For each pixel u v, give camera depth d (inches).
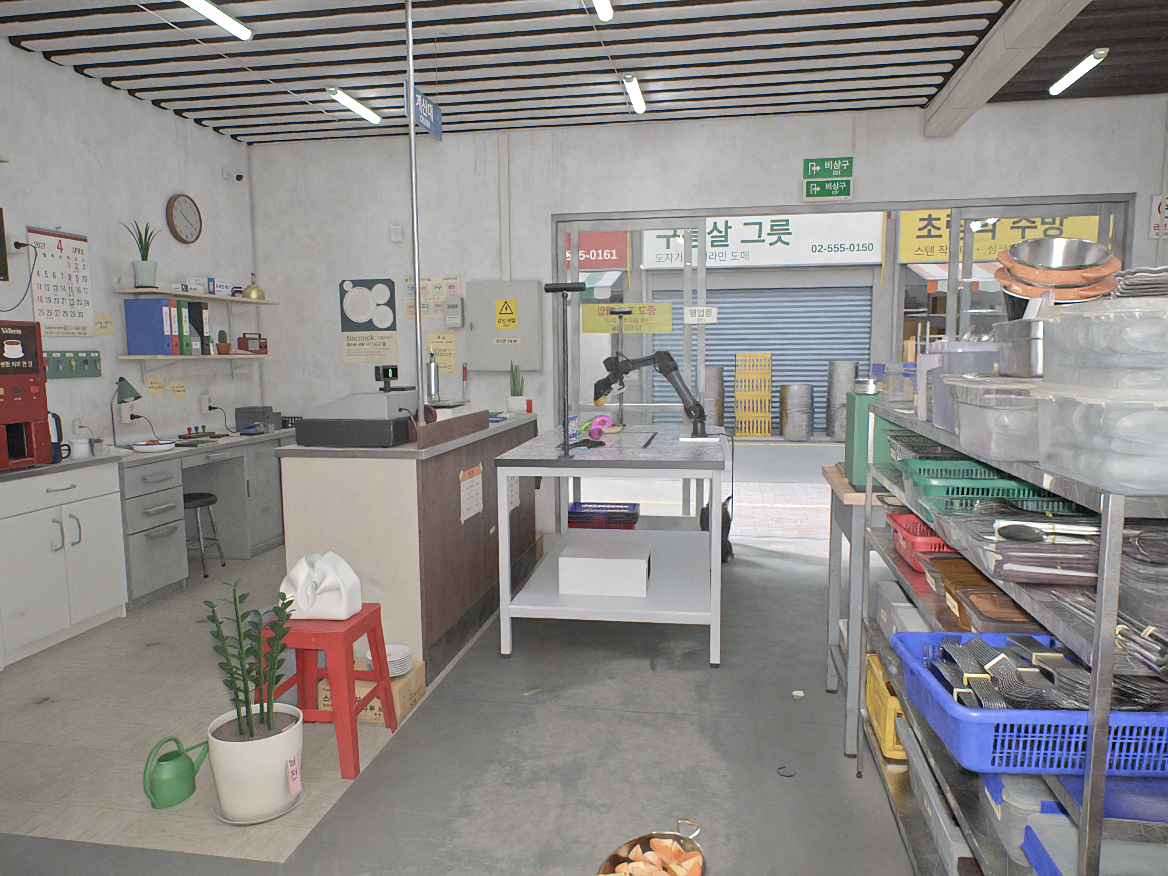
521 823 87.10
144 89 181.35
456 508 133.60
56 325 163.24
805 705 115.43
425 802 91.30
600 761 100.13
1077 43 157.93
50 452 137.95
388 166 221.73
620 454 133.83
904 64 168.69
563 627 148.80
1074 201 195.05
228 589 174.40
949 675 44.16
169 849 83.00
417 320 116.24
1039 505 57.37
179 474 171.78
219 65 164.24
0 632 126.53
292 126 208.95
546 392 221.61
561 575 138.43
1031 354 47.96
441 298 223.50
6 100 151.69
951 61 167.14
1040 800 46.85
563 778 96.21
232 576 184.56
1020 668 42.64
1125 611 39.37
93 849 83.10
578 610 131.33
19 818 88.76
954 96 171.92
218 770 86.57
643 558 136.92
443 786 94.64
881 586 91.51
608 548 144.04
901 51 161.50
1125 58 164.19
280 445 212.62
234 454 190.88
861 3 137.09
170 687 123.35
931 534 81.66
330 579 98.50
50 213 161.82
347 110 197.70
